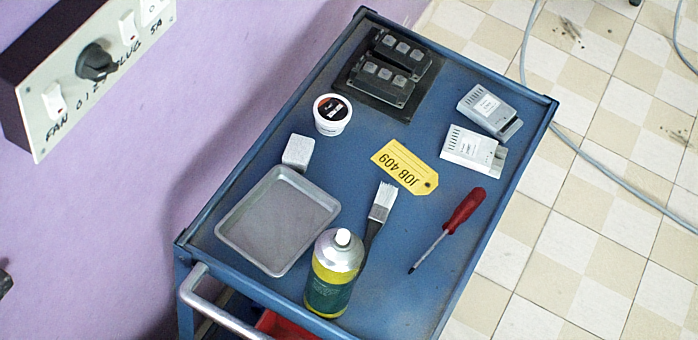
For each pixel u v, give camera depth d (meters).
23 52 0.744
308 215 1.296
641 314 2.202
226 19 1.197
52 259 1.043
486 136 1.444
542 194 2.377
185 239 1.226
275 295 1.198
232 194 1.299
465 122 1.454
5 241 0.909
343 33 1.510
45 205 0.959
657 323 2.194
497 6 2.794
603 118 2.582
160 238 1.384
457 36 2.682
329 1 1.620
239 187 1.308
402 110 1.432
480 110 1.447
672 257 2.324
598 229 2.339
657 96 2.677
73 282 1.137
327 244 1.082
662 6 2.943
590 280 2.239
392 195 1.329
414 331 1.215
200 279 1.209
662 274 2.286
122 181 1.133
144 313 1.491
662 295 2.247
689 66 2.774
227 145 1.476
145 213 1.268
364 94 1.438
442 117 1.453
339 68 1.479
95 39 0.797
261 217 1.281
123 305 1.369
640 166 2.496
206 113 1.306
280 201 1.302
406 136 1.417
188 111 1.233
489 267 2.214
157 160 1.213
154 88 1.086
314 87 1.446
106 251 1.196
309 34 1.606
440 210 1.342
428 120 1.444
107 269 1.231
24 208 0.916
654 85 2.704
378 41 1.478
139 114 1.082
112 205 1.139
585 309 2.185
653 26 2.871
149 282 1.437
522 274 2.217
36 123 0.769
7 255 0.928
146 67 1.035
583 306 2.189
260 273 1.230
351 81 1.451
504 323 2.126
